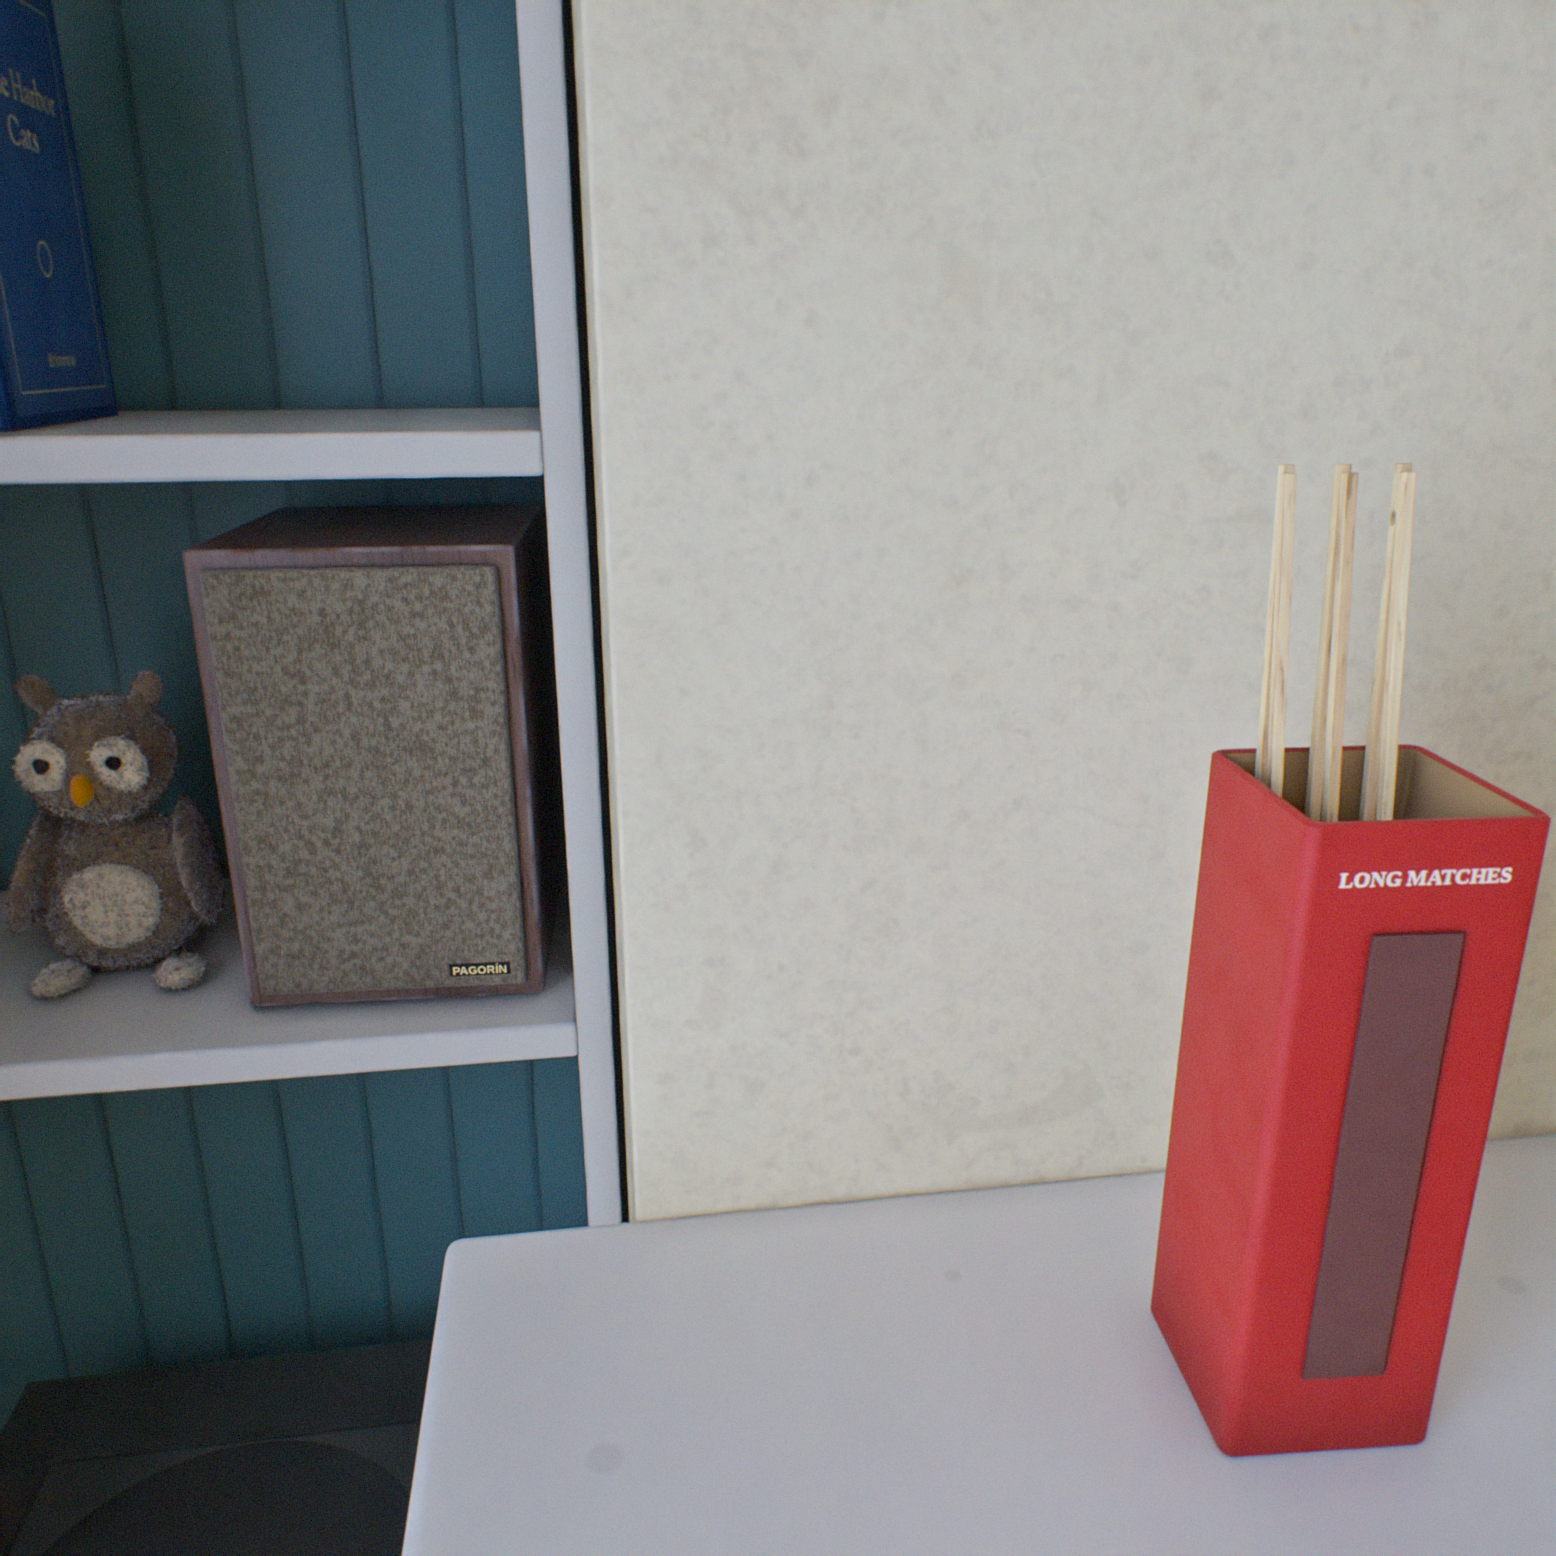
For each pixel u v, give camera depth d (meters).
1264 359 0.418
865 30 0.370
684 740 0.430
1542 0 0.395
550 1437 0.387
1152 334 0.410
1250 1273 0.358
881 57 0.373
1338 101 0.396
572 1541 0.354
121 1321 1.052
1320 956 0.326
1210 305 0.410
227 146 0.800
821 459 0.407
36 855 0.763
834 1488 0.370
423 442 0.628
